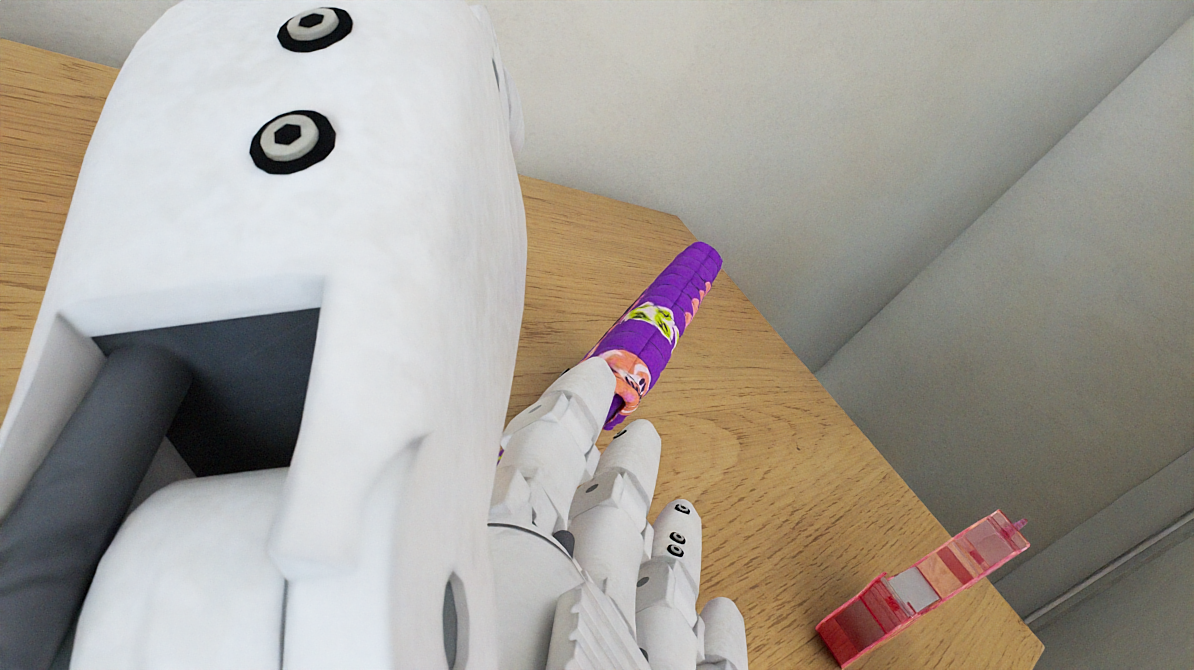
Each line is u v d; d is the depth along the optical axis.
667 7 0.597
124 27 0.397
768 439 0.509
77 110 0.326
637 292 0.551
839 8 0.718
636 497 0.157
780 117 0.803
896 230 1.246
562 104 0.614
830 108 0.845
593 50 0.588
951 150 1.120
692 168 0.785
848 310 1.425
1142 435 1.270
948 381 1.458
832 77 0.800
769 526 0.429
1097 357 1.312
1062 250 1.349
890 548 0.503
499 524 0.086
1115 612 0.972
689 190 0.813
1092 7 1.017
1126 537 1.267
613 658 0.066
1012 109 1.130
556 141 0.643
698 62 0.666
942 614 0.481
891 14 0.772
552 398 0.145
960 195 1.287
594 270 0.533
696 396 0.490
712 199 0.853
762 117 0.785
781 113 0.799
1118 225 1.299
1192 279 1.235
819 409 0.605
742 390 0.540
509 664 0.061
